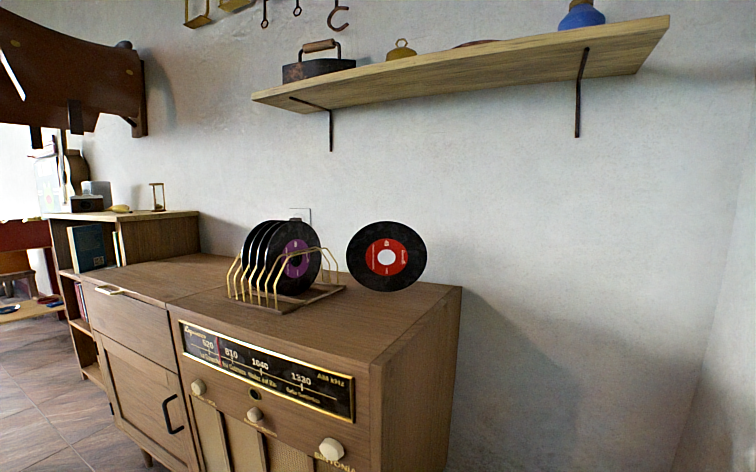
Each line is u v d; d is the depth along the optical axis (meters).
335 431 0.477
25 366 1.651
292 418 0.521
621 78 0.573
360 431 0.453
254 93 0.764
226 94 1.088
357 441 0.459
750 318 0.457
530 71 0.577
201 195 1.239
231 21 1.026
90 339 1.569
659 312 0.606
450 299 0.683
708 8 0.490
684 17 0.508
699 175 0.541
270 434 0.561
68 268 1.469
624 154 0.594
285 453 0.560
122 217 1.005
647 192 0.586
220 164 1.156
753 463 0.401
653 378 0.627
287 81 0.767
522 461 0.796
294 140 0.976
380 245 0.718
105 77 1.073
